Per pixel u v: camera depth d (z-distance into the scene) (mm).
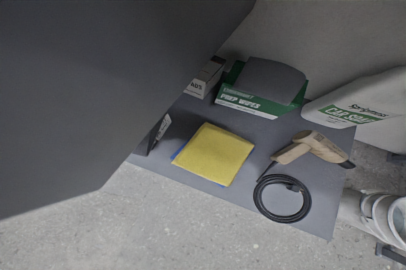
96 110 92
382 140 658
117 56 83
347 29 323
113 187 574
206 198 584
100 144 117
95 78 79
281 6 327
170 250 515
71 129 84
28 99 58
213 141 324
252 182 410
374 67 378
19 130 61
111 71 85
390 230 385
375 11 281
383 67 370
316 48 385
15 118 58
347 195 529
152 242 520
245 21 385
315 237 562
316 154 423
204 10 138
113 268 487
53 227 515
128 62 92
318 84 493
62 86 66
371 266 541
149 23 89
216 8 157
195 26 140
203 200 581
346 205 506
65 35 56
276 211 387
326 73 444
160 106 179
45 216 524
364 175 666
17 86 53
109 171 160
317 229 379
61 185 105
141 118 153
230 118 478
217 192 394
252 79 333
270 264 521
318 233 376
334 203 405
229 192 396
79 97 77
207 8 140
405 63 345
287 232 562
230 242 537
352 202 495
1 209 75
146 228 533
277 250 538
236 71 385
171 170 406
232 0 184
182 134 446
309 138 391
